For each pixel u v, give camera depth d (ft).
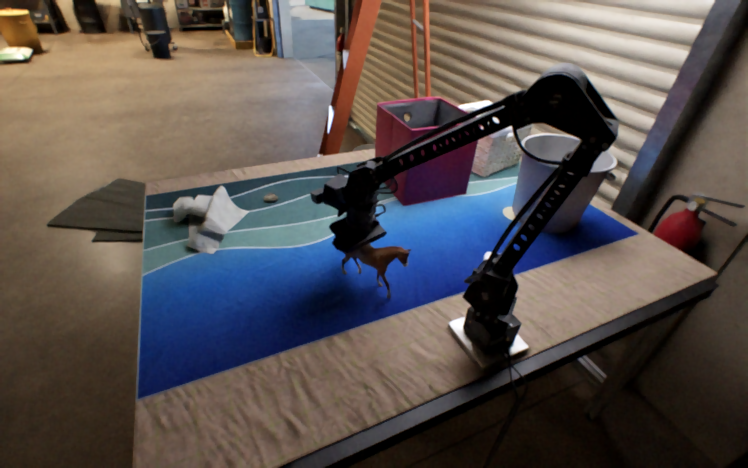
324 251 3.634
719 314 4.511
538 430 5.156
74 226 8.222
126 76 17.532
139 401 2.369
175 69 18.896
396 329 2.921
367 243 2.969
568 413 5.372
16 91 15.156
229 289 3.173
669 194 4.730
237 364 2.608
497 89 6.774
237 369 2.580
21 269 7.153
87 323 6.226
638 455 4.954
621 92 4.805
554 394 5.615
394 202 4.415
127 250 7.734
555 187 2.096
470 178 4.990
